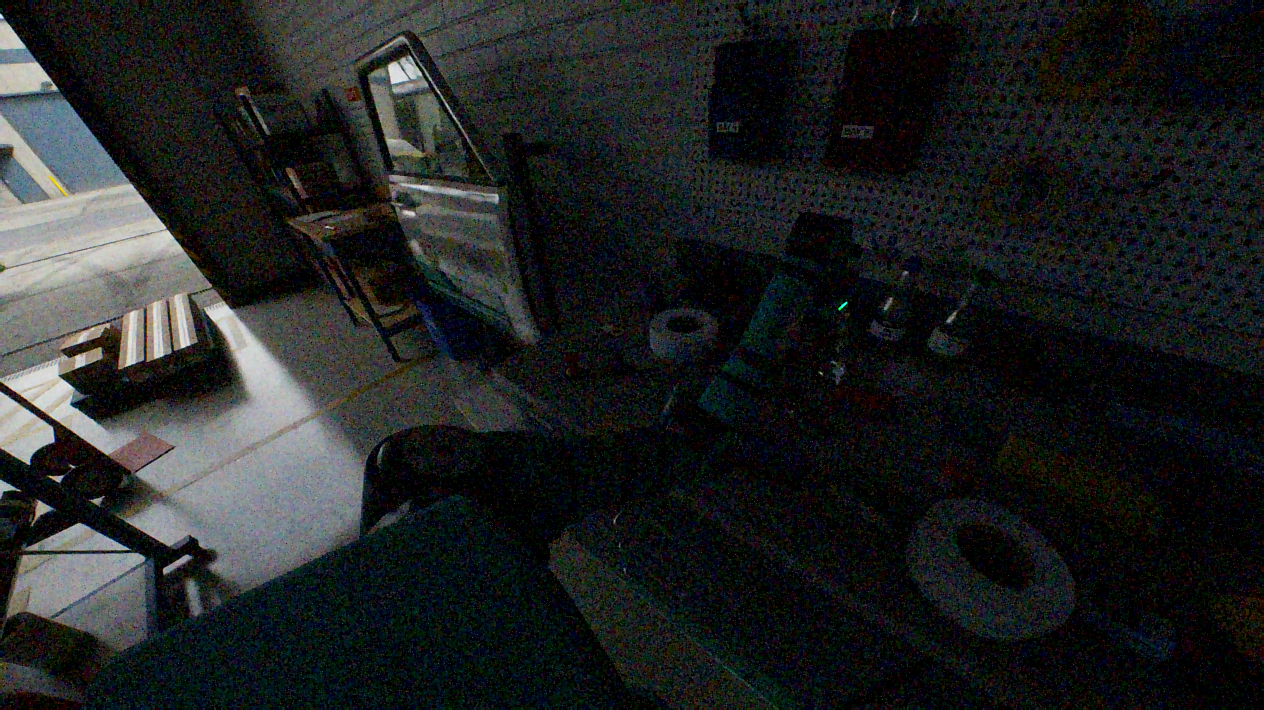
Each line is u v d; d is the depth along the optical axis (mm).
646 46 940
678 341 780
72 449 1764
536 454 317
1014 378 722
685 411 494
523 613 140
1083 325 687
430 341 2689
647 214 1241
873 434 625
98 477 1642
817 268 442
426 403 2135
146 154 2751
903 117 649
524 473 292
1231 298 538
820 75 738
